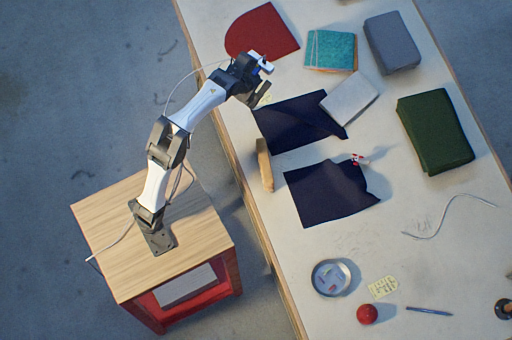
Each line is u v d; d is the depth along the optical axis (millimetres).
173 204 2253
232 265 2448
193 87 3380
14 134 3316
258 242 3123
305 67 2417
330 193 2270
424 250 2204
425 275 2177
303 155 2317
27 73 3423
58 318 3022
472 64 3400
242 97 2155
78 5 3548
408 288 2165
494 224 2228
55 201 3201
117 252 2204
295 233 2230
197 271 2831
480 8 3507
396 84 2398
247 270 3082
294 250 2212
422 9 3507
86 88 3389
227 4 2514
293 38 2451
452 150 2237
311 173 2294
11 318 3024
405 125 2287
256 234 3135
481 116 3307
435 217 2239
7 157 3277
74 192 3214
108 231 2227
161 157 1918
